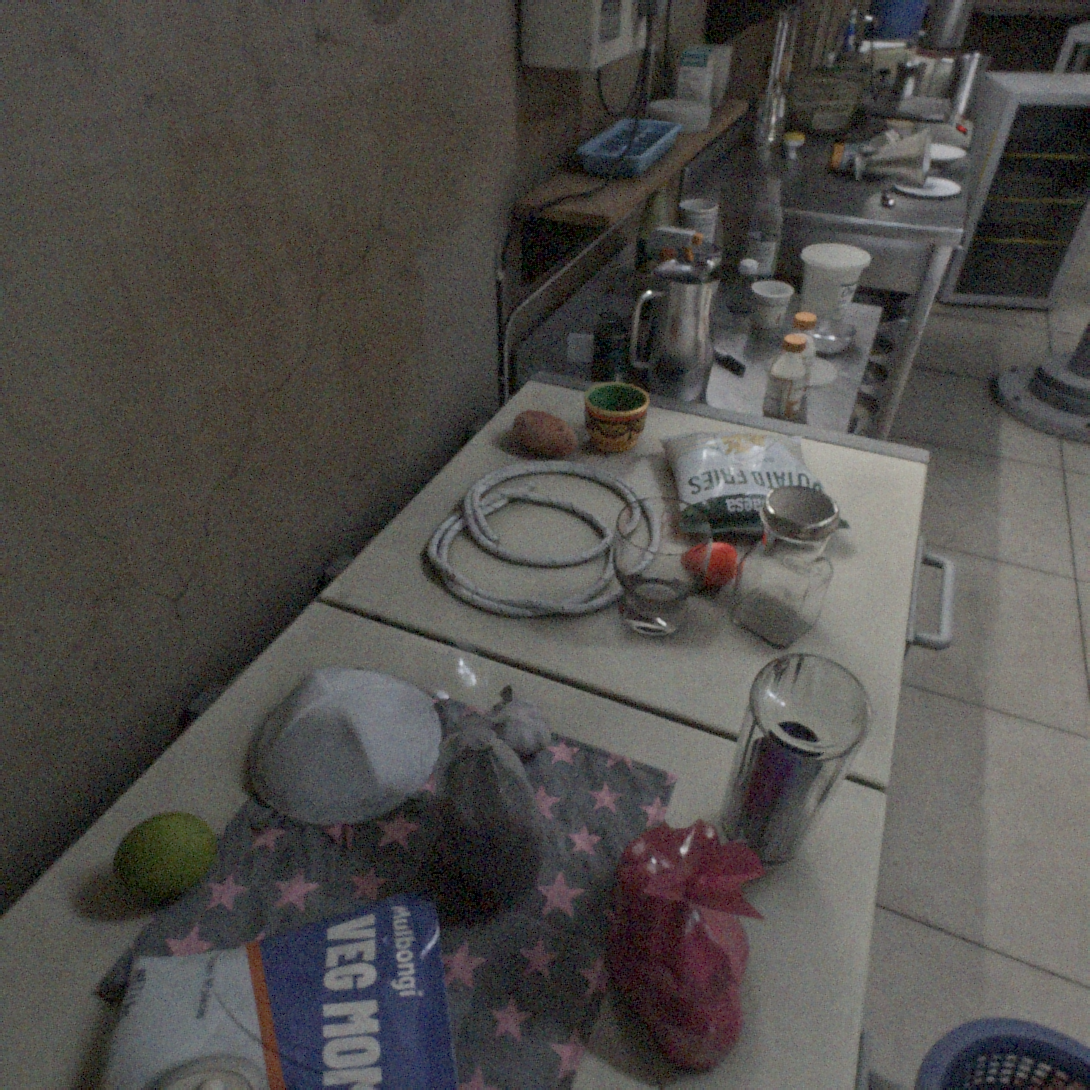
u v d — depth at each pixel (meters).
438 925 0.608
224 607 0.883
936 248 1.995
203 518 0.817
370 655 0.823
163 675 0.824
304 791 0.672
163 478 0.756
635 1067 0.539
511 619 0.867
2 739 0.672
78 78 0.589
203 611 0.854
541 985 0.577
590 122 1.474
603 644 0.839
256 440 0.860
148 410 0.719
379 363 1.039
